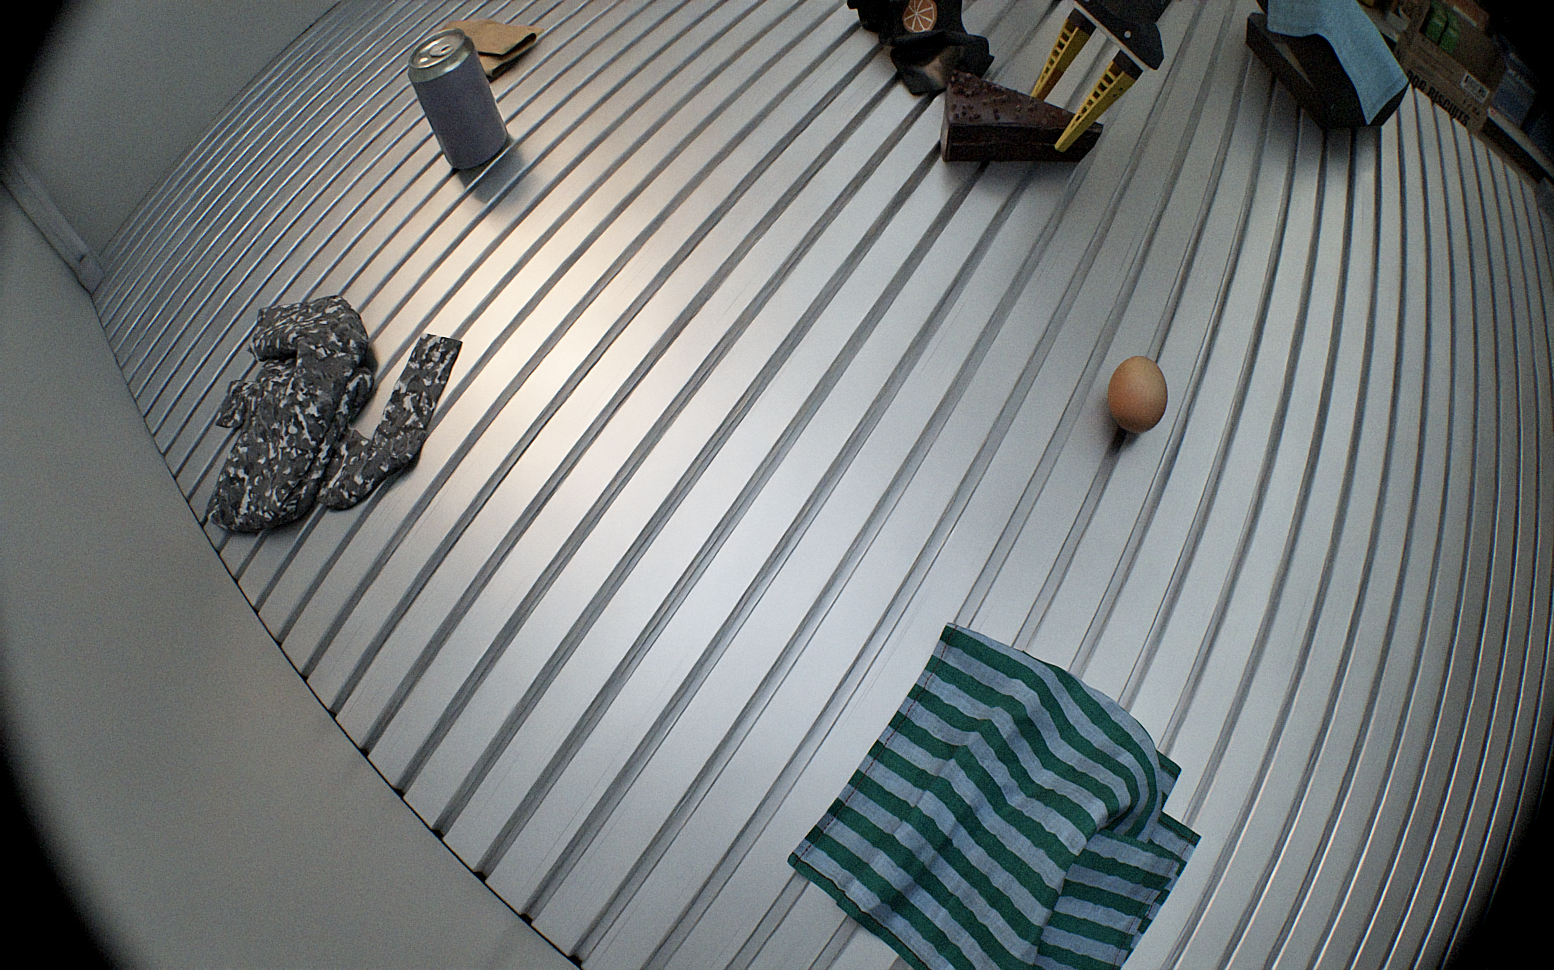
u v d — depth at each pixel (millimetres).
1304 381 504
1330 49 575
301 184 690
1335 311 546
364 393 544
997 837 373
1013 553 466
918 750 416
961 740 404
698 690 443
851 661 445
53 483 271
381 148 696
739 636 456
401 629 468
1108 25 511
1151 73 673
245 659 382
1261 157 623
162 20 638
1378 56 552
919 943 363
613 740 431
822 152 630
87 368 479
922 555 481
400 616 483
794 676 443
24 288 402
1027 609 450
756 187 614
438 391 547
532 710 441
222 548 510
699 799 425
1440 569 422
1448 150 638
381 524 503
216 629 375
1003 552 479
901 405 517
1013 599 453
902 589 474
